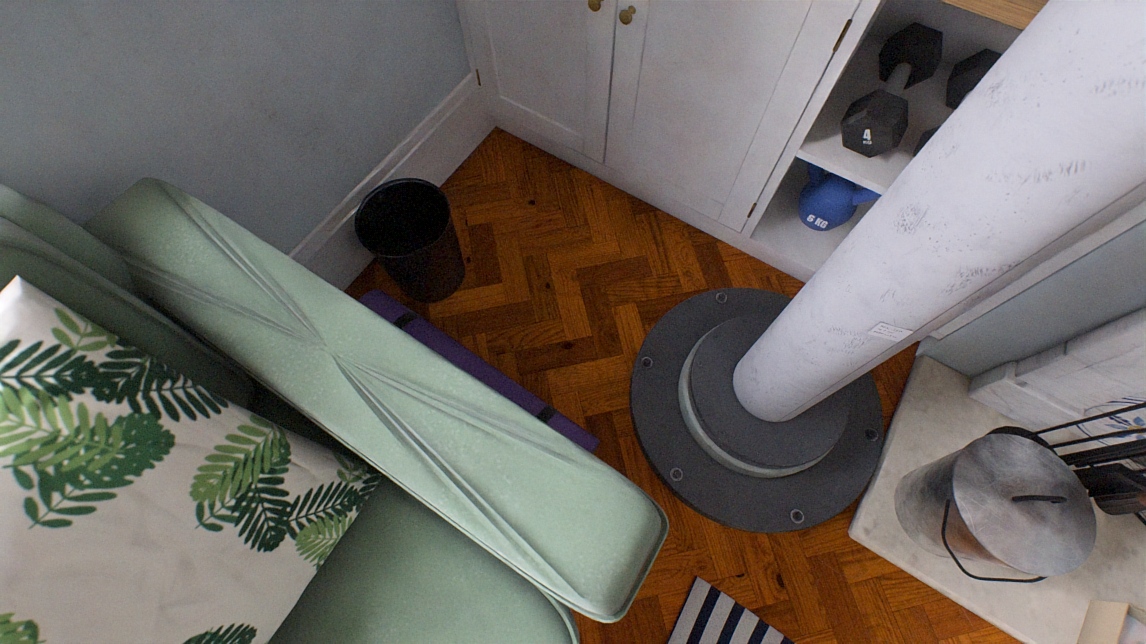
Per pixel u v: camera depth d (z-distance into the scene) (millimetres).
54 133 671
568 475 551
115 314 537
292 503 573
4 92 611
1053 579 1013
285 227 1071
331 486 616
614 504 540
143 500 467
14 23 590
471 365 1117
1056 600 998
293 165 1012
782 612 1017
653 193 1307
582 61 1102
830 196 1154
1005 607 994
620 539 528
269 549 554
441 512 578
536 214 1404
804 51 819
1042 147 377
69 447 435
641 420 1126
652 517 544
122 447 459
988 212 435
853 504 1099
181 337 613
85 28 645
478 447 565
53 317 444
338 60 980
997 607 994
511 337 1257
